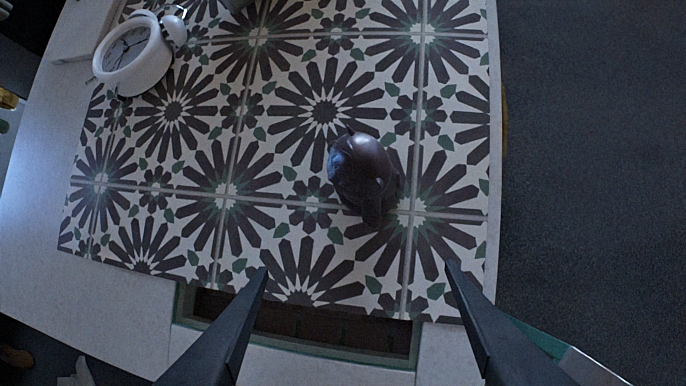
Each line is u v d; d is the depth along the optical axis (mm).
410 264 358
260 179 410
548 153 1227
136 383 1338
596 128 1206
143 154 453
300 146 409
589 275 1106
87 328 418
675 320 994
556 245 1154
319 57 431
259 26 461
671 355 972
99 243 439
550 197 1193
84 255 441
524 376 111
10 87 1698
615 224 1121
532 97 1282
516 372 113
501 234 1202
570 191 1182
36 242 470
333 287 368
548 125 1248
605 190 1154
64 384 1363
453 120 381
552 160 1218
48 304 440
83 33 523
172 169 438
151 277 413
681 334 979
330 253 376
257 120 428
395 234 368
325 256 377
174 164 439
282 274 381
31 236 475
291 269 380
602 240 1120
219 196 416
